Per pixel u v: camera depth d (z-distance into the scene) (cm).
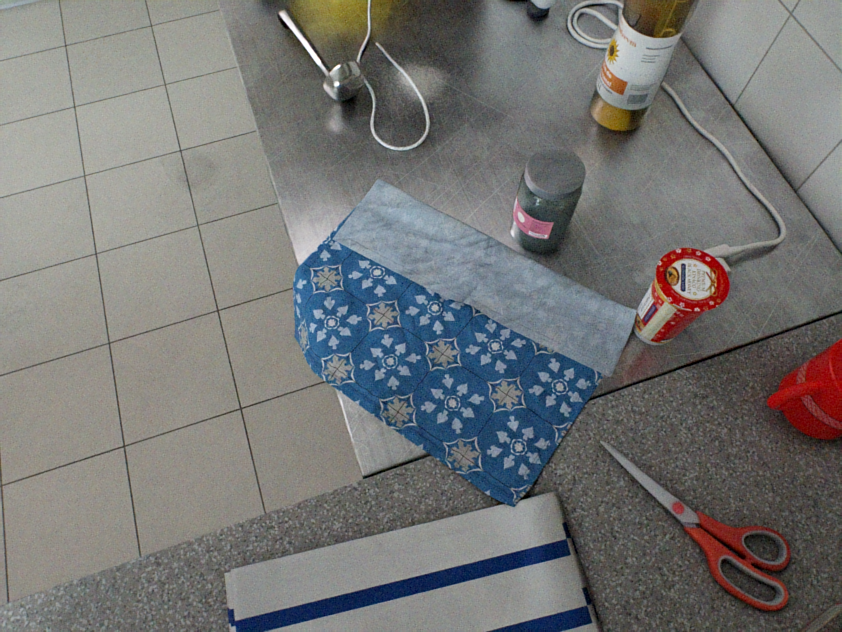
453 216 76.5
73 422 159.1
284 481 152.5
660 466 63.3
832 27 67.0
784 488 62.3
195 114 203.2
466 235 74.3
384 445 64.4
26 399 161.8
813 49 70.0
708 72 87.1
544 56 88.1
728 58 82.8
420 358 68.4
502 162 80.0
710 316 70.5
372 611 57.2
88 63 213.2
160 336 169.3
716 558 58.6
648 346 69.0
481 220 76.2
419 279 72.5
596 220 76.2
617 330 69.2
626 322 68.7
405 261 73.5
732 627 57.0
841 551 59.8
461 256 73.7
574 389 66.8
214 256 180.1
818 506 61.6
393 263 73.4
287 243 181.8
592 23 90.9
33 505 150.3
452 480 62.8
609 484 62.6
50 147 197.5
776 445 64.2
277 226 184.4
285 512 61.6
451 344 69.1
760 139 81.7
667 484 62.6
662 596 58.2
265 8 92.5
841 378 57.3
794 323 70.1
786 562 58.4
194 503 150.4
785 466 63.3
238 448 156.1
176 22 221.6
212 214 186.3
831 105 70.0
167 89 207.9
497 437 64.6
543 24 90.8
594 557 59.7
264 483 152.3
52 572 143.9
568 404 66.1
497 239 75.1
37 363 166.1
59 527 148.1
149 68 212.0
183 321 171.2
